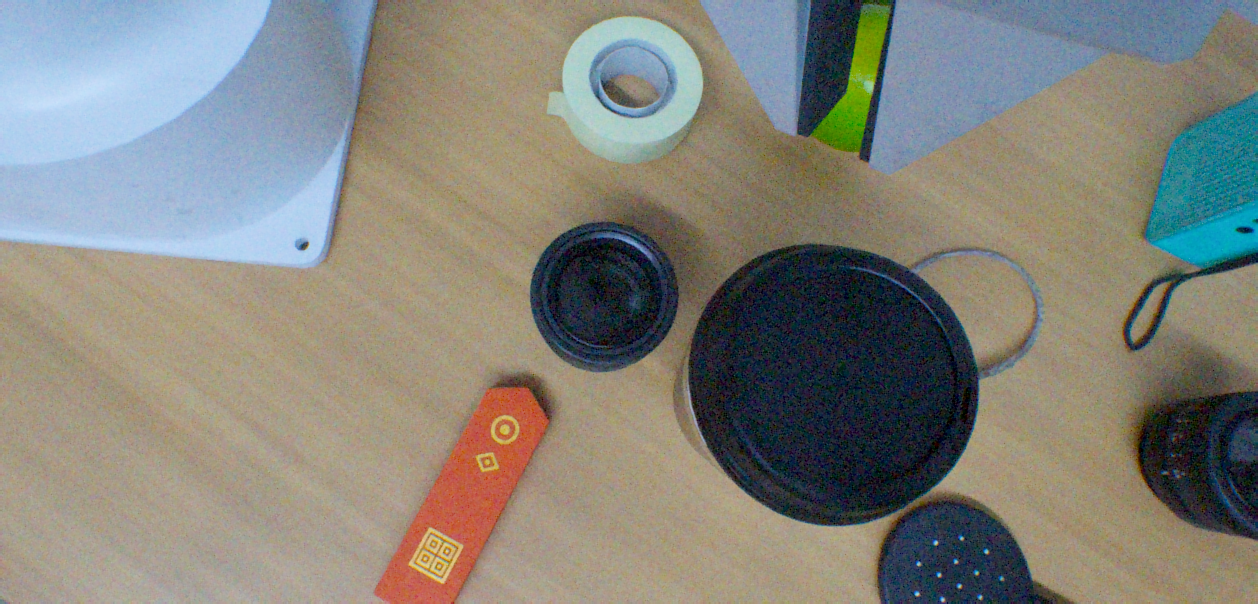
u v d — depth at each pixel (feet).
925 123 0.270
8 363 0.764
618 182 0.877
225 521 0.740
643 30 0.862
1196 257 0.871
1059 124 0.951
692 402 0.504
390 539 0.748
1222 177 0.828
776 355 0.483
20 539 0.720
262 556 0.734
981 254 0.883
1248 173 0.791
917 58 0.247
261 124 0.685
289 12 0.663
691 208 0.875
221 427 0.764
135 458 0.749
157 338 0.783
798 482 0.455
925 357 0.485
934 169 0.917
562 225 0.856
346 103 0.836
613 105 0.838
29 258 0.795
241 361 0.784
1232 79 0.993
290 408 0.775
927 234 0.892
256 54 0.628
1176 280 0.904
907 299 0.497
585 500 0.775
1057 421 0.842
